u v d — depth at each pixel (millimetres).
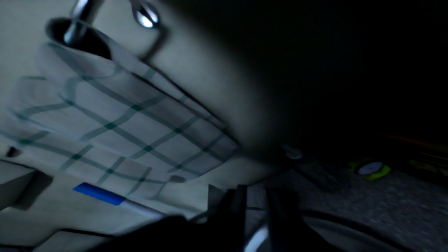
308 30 158
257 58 174
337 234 165
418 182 160
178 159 163
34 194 350
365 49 173
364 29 160
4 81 179
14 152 188
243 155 288
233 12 146
